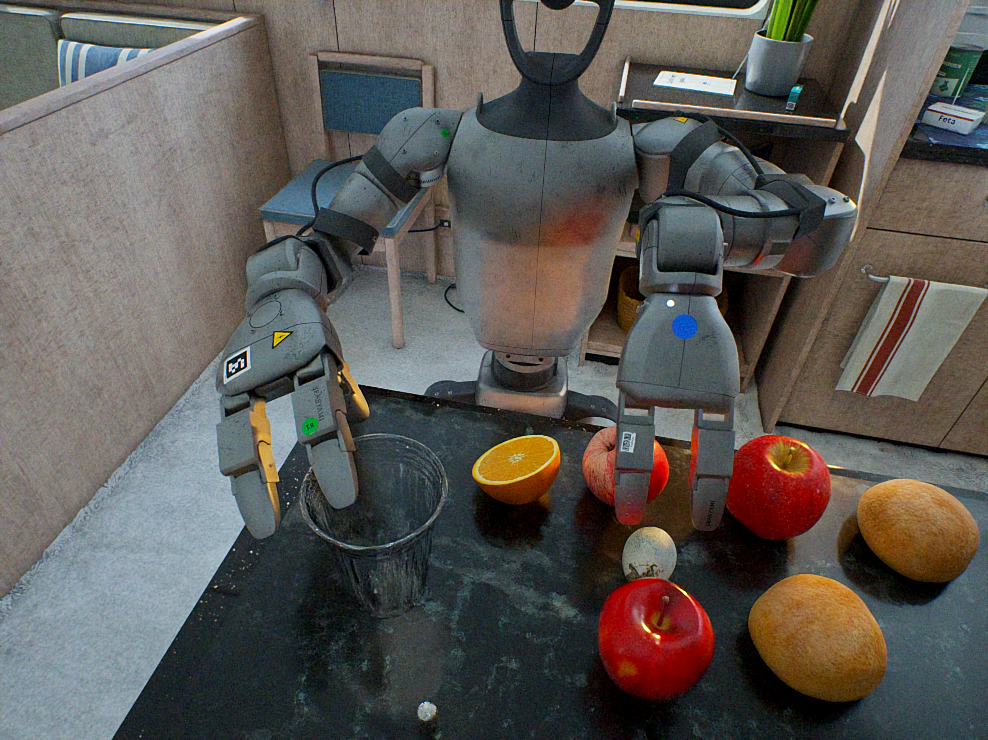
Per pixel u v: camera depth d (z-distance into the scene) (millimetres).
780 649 431
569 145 654
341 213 680
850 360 1639
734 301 2316
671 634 399
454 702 430
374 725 418
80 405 1556
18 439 1396
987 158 1325
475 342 2218
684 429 1919
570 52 1927
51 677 1300
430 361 2129
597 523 548
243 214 2123
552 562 517
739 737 419
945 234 1452
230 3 2050
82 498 1612
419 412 647
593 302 766
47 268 1398
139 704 425
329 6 1992
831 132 1498
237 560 512
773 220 504
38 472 1464
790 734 422
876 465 1828
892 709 436
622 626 402
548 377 890
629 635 397
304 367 414
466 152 671
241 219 2116
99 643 1357
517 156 660
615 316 2216
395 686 437
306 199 1980
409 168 682
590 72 1950
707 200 497
